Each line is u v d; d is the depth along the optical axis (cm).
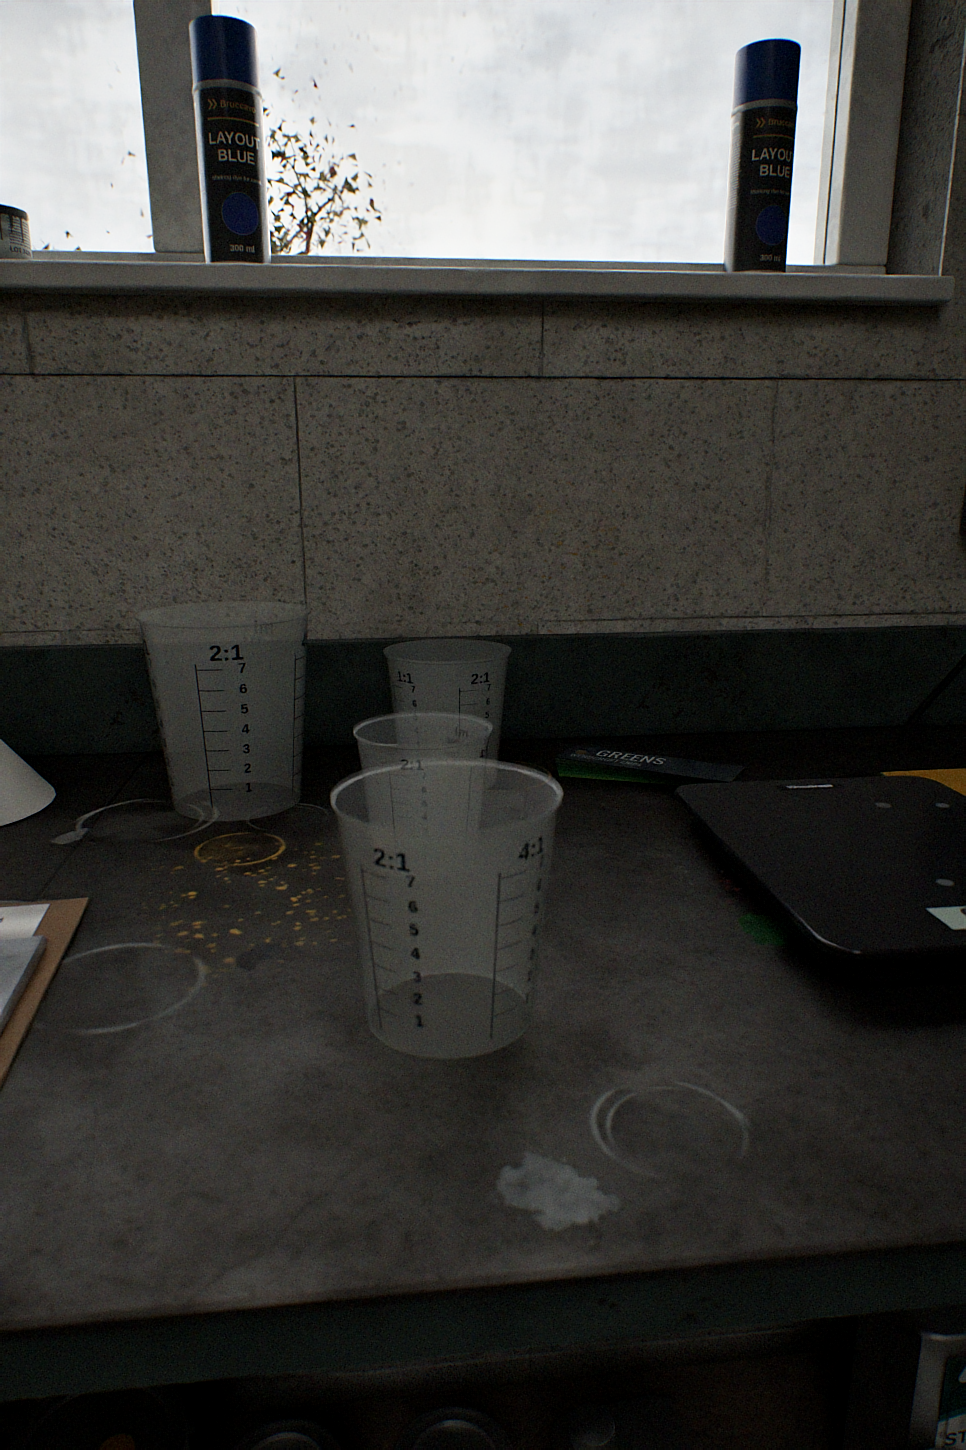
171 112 88.7
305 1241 32.4
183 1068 42.0
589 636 91.5
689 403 90.7
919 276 87.5
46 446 85.4
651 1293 35.0
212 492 88.0
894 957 45.9
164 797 77.3
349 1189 34.8
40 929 54.2
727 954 51.7
